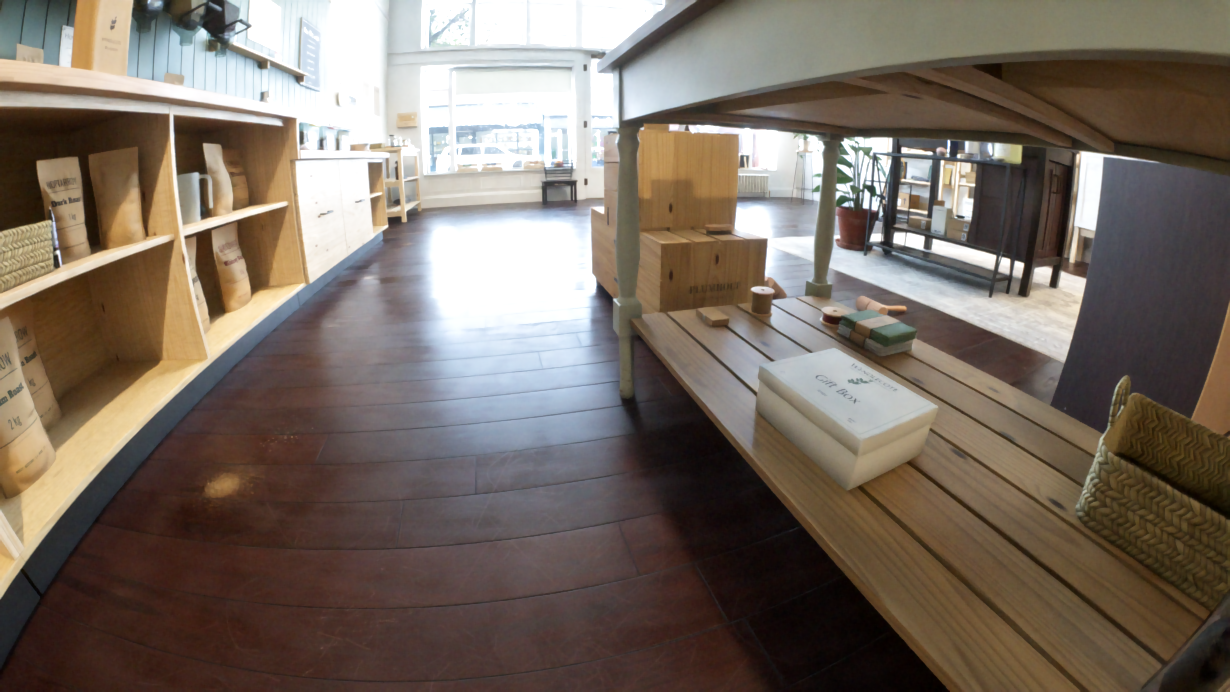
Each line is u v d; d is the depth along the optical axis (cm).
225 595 42.2
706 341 92.5
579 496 77.8
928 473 47.0
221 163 123.1
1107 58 12.6
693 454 90.0
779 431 60.0
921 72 28.2
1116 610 18.1
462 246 307.6
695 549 64.6
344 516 66.2
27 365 43.1
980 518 37.9
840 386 56.4
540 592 56.1
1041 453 45.0
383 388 113.5
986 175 205.0
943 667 22.1
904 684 35.0
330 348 136.6
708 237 132.9
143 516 49.6
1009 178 168.0
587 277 227.1
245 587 45.2
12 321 40.5
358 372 121.4
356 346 139.5
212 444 77.3
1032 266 178.2
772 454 55.1
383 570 56.2
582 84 587.0
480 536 66.5
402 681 38.5
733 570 59.7
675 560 62.5
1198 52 6.9
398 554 60.1
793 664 42.2
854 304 182.8
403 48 507.3
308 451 82.6
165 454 68.8
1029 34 16.1
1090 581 23.0
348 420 96.6
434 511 71.1
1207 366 34.9
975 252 298.8
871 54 28.4
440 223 422.2
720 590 56.1
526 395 114.1
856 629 45.5
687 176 141.9
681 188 142.4
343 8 319.7
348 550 58.7
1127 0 9.7
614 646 47.4
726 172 145.3
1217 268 33.8
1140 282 54.8
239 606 41.4
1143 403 35.1
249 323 124.3
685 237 133.3
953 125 67.9
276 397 102.4
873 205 555.9
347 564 55.8
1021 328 144.1
